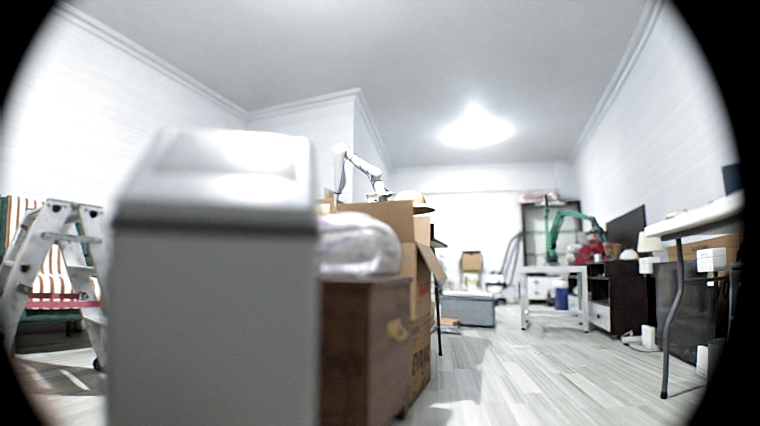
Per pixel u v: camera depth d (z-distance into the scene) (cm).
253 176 61.2
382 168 588.1
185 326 50.0
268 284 54.0
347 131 376.8
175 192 53.5
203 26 264.3
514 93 367.6
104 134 264.3
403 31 274.9
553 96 368.1
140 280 49.1
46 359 152.9
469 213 631.6
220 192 55.8
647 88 261.4
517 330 304.5
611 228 385.4
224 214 53.7
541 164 602.3
